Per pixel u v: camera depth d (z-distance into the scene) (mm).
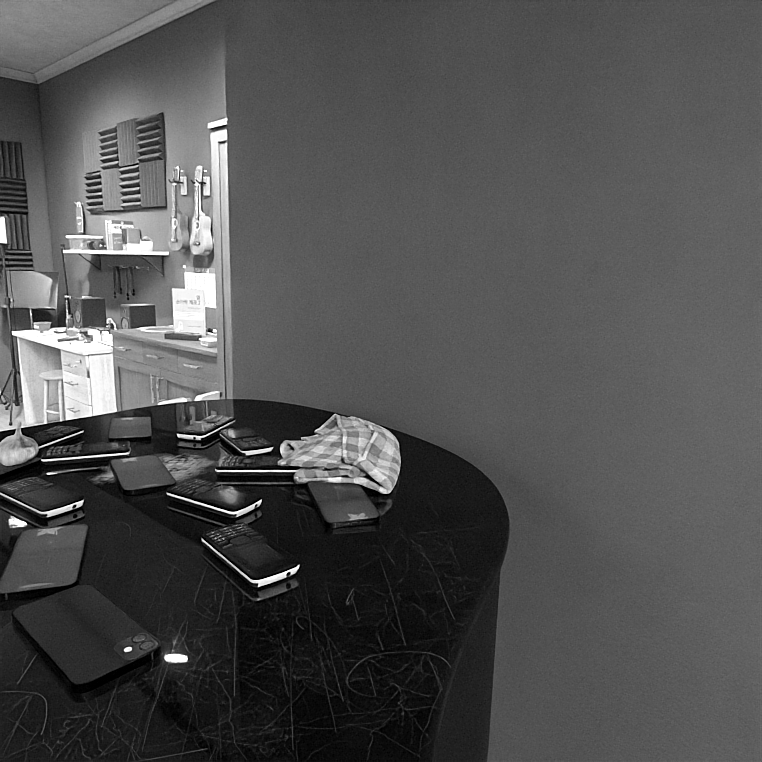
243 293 1528
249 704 448
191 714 437
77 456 951
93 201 4778
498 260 1028
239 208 1494
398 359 1208
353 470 843
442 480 915
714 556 857
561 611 1033
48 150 5344
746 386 802
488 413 1081
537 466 1028
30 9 3855
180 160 3950
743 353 800
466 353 1096
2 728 421
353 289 1267
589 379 947
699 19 785
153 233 4304
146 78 4101
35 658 494
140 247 4195
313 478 876
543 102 939
